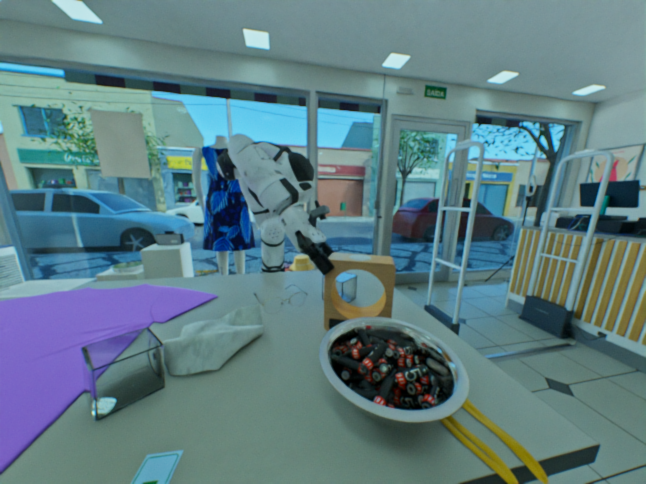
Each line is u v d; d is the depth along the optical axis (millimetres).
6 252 1823
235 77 2154
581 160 3226
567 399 1307
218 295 688
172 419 302
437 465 253
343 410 317
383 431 290
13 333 479
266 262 1062
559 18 1670
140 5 1606
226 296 682
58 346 439
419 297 2657
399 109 2541
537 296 2136
